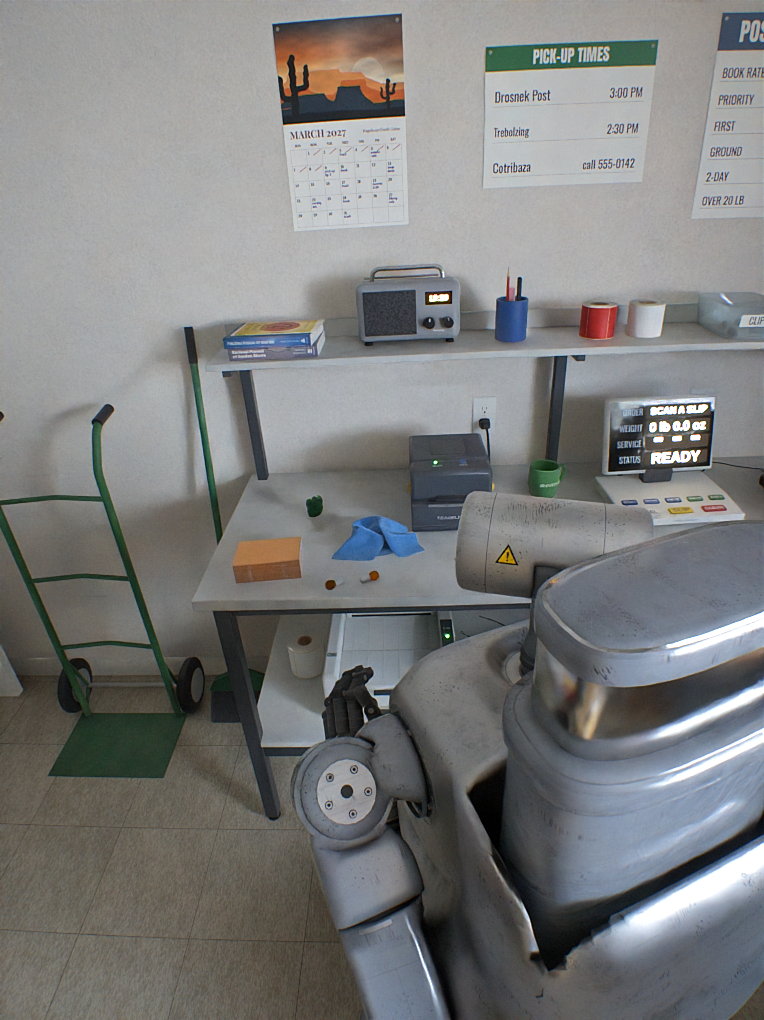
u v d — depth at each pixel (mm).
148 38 1307
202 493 1907
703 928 481
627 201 1450
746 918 502
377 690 1532
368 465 1840
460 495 1426
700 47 1282
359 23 1283
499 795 600
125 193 1474
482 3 1259
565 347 1394
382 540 1420
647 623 384
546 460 1615
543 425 1756
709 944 493
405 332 1467
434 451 1506
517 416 1745
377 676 1563
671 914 469
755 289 1542
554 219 1477
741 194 1427
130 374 1714
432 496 1435
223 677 2018
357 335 1610
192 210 1491
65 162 1440
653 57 1294
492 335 1533
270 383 1717
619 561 446
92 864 1648
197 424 1787
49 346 1678
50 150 1426
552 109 1355
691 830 471
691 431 1534
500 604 1317
